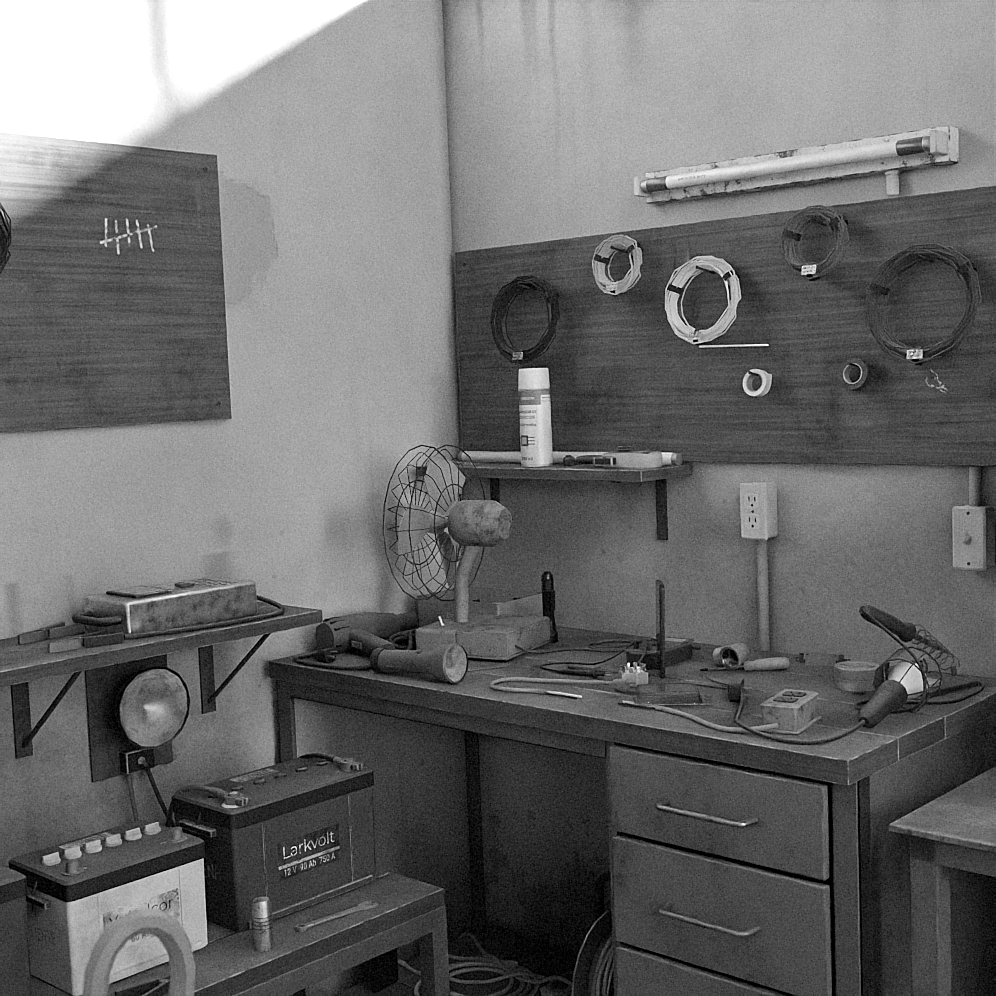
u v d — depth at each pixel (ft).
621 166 9.272
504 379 10.064
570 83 9.498
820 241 8.270
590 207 9.476
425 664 8.275
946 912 6.226
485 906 10.757
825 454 8.372
